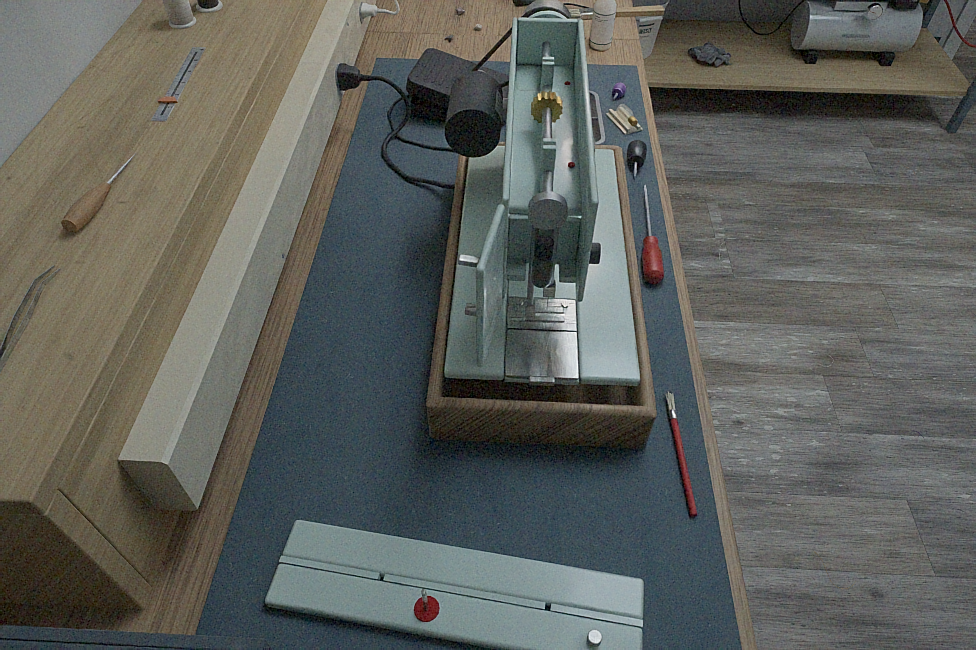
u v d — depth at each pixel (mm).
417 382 752
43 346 528
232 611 592
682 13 2896
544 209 582
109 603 585
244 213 737
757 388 1837
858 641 1420
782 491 1640
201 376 599
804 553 1541
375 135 1059
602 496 664
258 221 729
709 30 2820
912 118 2690
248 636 578
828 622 1444
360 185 978
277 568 605
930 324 1990
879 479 1663
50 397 498
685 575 614
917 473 1674
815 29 2536
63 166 677
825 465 1687
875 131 2631
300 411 726
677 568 618
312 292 840
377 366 766
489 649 573
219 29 865
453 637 569
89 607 596
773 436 1740
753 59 2666
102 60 812
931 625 1441
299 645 574
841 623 1443
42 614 592
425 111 1075
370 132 1064
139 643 303
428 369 763
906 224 2277
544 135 657
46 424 483
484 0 1372
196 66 805
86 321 545
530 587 594
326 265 871
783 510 1608
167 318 612
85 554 507
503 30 1290
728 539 639
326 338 792
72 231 609
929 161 2507
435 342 711
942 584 1498
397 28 1293
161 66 804
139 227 619
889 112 2718
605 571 616
